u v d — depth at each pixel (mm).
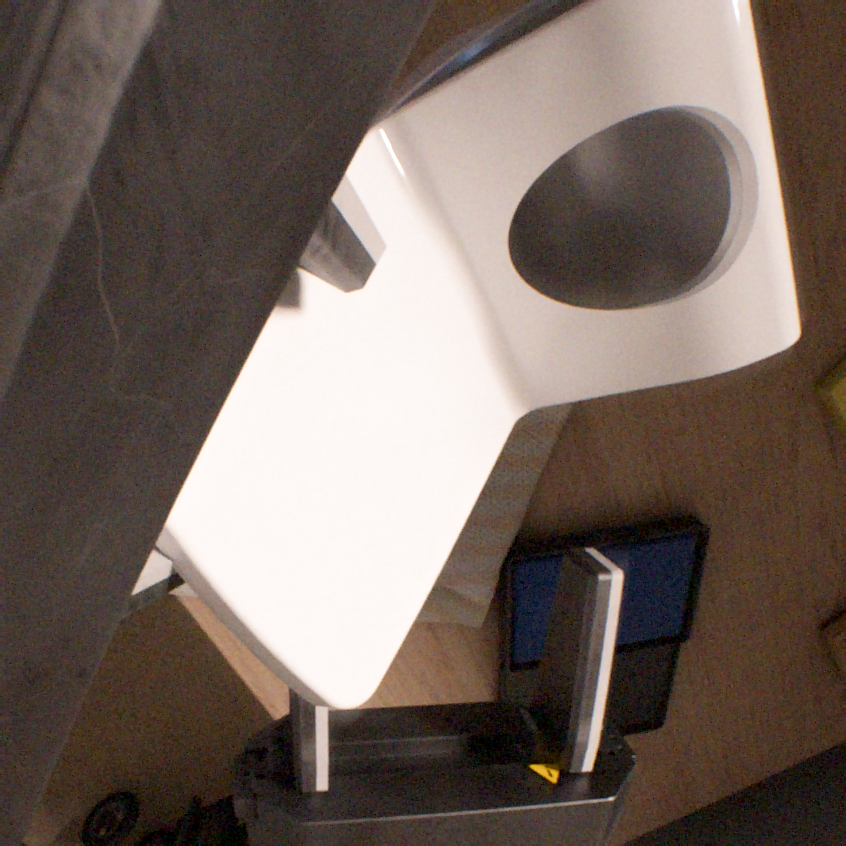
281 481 105
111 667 1267
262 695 384
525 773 196
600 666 180
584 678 181
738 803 516
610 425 305
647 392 296
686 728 420
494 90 106
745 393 297
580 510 329
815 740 437
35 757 58
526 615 347
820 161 241
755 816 501
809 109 230
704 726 421
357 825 183
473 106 110
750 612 370
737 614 371
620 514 331
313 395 109
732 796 523
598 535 329
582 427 305
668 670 386
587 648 178
